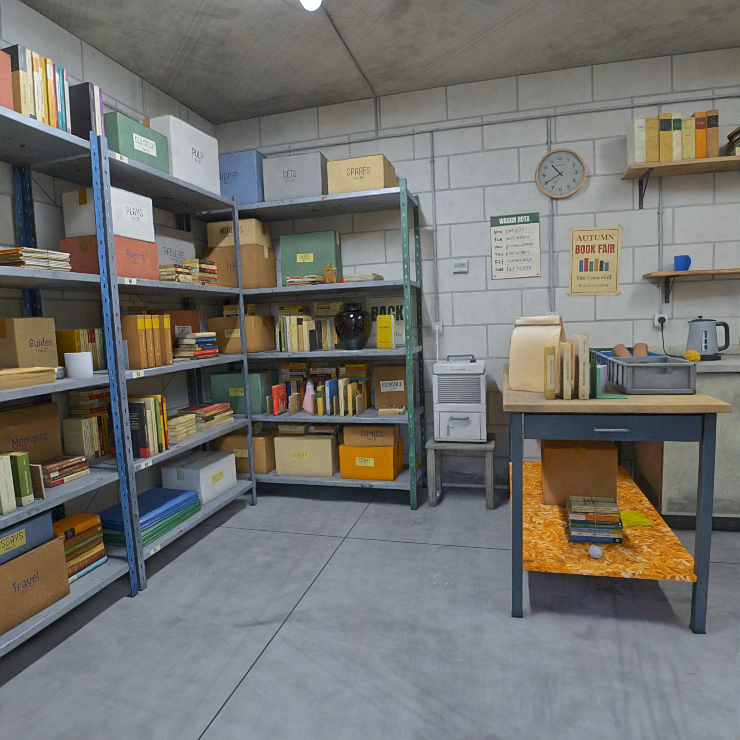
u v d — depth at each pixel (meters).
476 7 2.323
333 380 3.213
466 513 2.935
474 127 3.119
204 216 3.242
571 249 3.046
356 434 3.142
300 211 3.233
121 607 2.049
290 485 3.582
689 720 1.340
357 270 3.421
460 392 3.003
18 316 2.097
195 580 2.263
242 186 3.153
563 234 3.052
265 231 3.363
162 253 2.748
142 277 2.336
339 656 1.705
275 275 3.468
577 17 2.418
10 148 1.860
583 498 2.098
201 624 1.918
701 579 1.694
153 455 2.319
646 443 2.787
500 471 3.313
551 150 3.016
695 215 2.848
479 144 3.123
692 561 1.807
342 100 3.298
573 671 1.572
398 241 3.326
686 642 1.673
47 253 1.828
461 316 3.270
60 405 2.302
